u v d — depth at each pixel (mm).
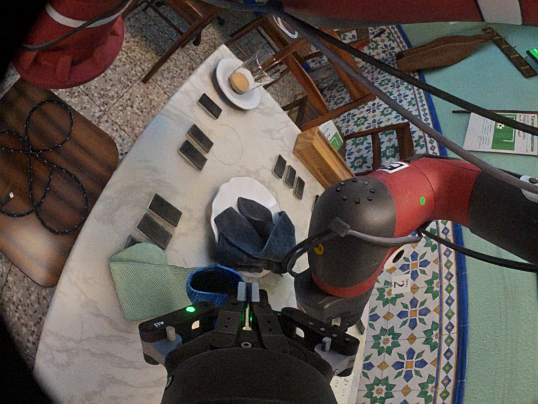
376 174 323
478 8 135
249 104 546
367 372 920
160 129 387
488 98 1327
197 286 311
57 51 217
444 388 714
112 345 249
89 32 228
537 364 544
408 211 298
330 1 163
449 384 712
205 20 945
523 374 559
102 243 281
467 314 825
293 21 178
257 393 74
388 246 272
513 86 1244
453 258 1000
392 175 316
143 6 1188
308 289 347
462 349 760
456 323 841
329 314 347
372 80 2179
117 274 271
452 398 670
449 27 1880
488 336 733
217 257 393
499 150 1106
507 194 247
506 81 1298
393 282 728
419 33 2013
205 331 172
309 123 1157
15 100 351
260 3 2052
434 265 1036
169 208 364
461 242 1003
